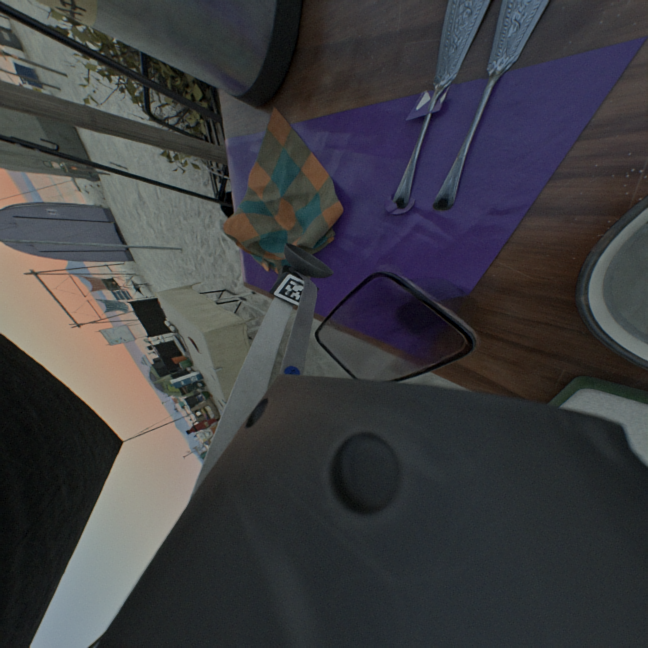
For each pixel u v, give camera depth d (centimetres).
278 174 31.1
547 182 15.3
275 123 27.8
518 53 13.8
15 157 352.7
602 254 11.7
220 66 22.1
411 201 21.2
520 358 21.1
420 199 20.9
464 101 16.2
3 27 377.4
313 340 168.0
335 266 31.6
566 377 19.4
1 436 176.7
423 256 22.9
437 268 22.5
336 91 21.7
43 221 435.2
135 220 379.9
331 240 29.8
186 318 119.2
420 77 17.3
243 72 23.0
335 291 33.8
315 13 20.1
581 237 15.4
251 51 21.4
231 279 220.0
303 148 26.6
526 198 16.3
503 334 21.2
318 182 27.3
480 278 20.4
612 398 15.7
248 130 31.5
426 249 22.4
